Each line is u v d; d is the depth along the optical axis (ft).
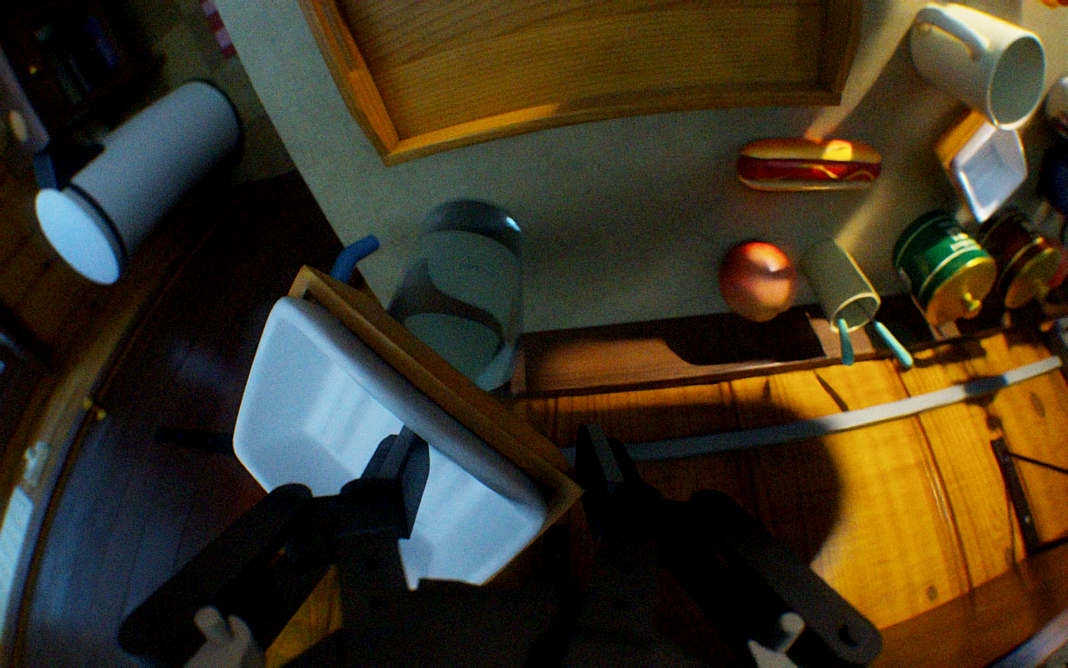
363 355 0.385
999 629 0.252
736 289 1.116
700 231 1.184
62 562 1.145
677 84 0.811
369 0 0.666
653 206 1.126
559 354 1.501
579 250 1.273
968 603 0.482
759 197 1.064
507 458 0.393
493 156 1.024
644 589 0.185
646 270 1.327
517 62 0.797
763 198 1.065
